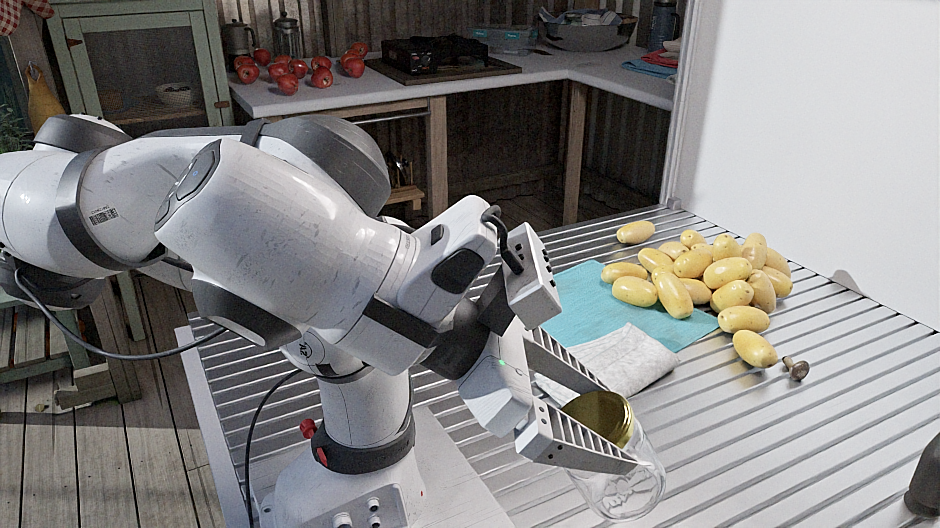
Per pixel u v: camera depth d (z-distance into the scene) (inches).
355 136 20.18
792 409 44.62
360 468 32.96
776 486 38.64
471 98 137.26
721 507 37.28
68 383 93.97
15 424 86.46
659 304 56.34
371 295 16.09
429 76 99.60
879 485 38.72
